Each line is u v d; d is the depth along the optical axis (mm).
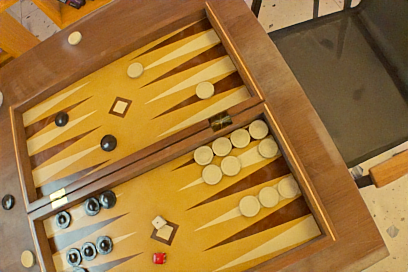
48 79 530
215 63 469
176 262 393
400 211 1018
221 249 389
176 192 421
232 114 414
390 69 757
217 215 403
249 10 498
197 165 427
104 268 405
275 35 808
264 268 351
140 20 530
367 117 716
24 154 471
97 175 421
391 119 707
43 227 437
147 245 406
